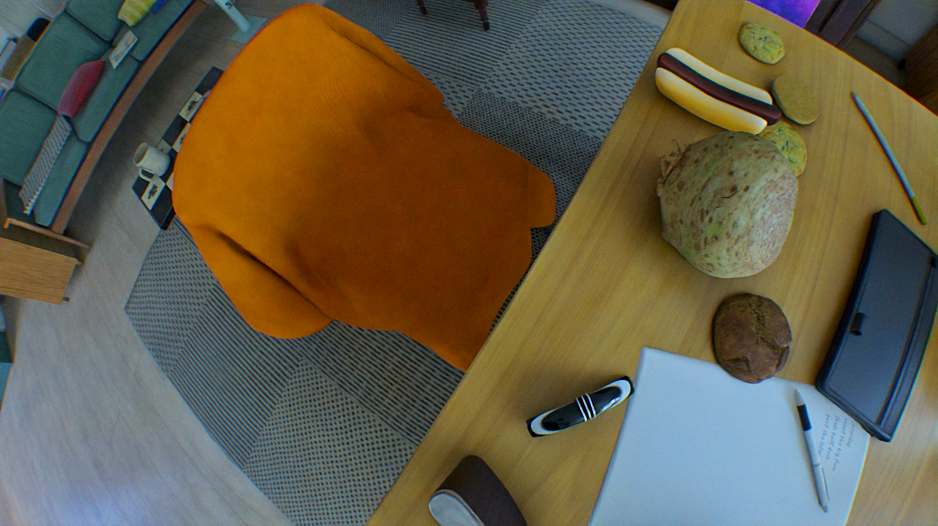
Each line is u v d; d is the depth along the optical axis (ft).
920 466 0.719
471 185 2.317
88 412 4.692
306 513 3.539
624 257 1.156
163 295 4.695
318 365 3.906
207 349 4.288
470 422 1.137
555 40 4.263
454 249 2.256
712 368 1.017
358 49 1.872
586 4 4.323
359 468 3.555
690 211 0.860
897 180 0.961
